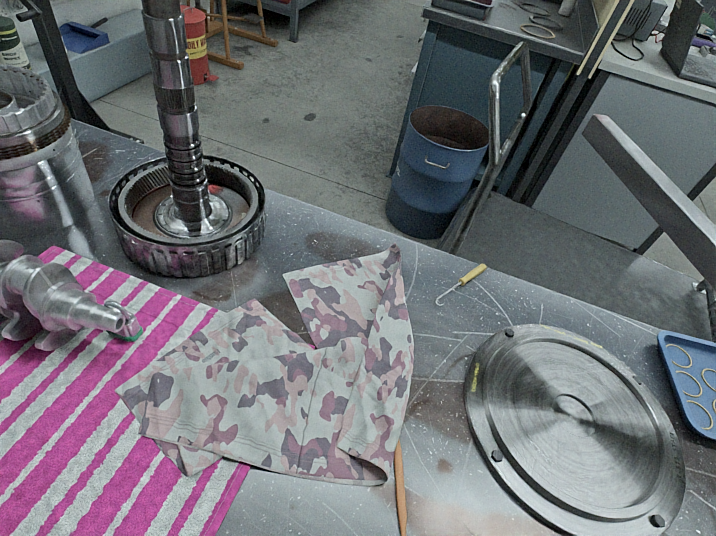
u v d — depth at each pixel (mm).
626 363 668
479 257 1653
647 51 1913
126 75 2592
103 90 2470
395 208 2082
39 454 443
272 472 473
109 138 829
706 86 1706
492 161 1274
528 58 1501
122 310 510
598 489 511
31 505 413
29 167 570
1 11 2032
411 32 4208
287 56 3316
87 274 603
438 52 1934
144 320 570
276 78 3029
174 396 500
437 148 1755
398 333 614
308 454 491
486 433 537
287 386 527
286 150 2437
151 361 532
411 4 4870
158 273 630
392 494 479
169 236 645
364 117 2862
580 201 2149
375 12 4443
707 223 163
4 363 500
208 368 522
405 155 1903
